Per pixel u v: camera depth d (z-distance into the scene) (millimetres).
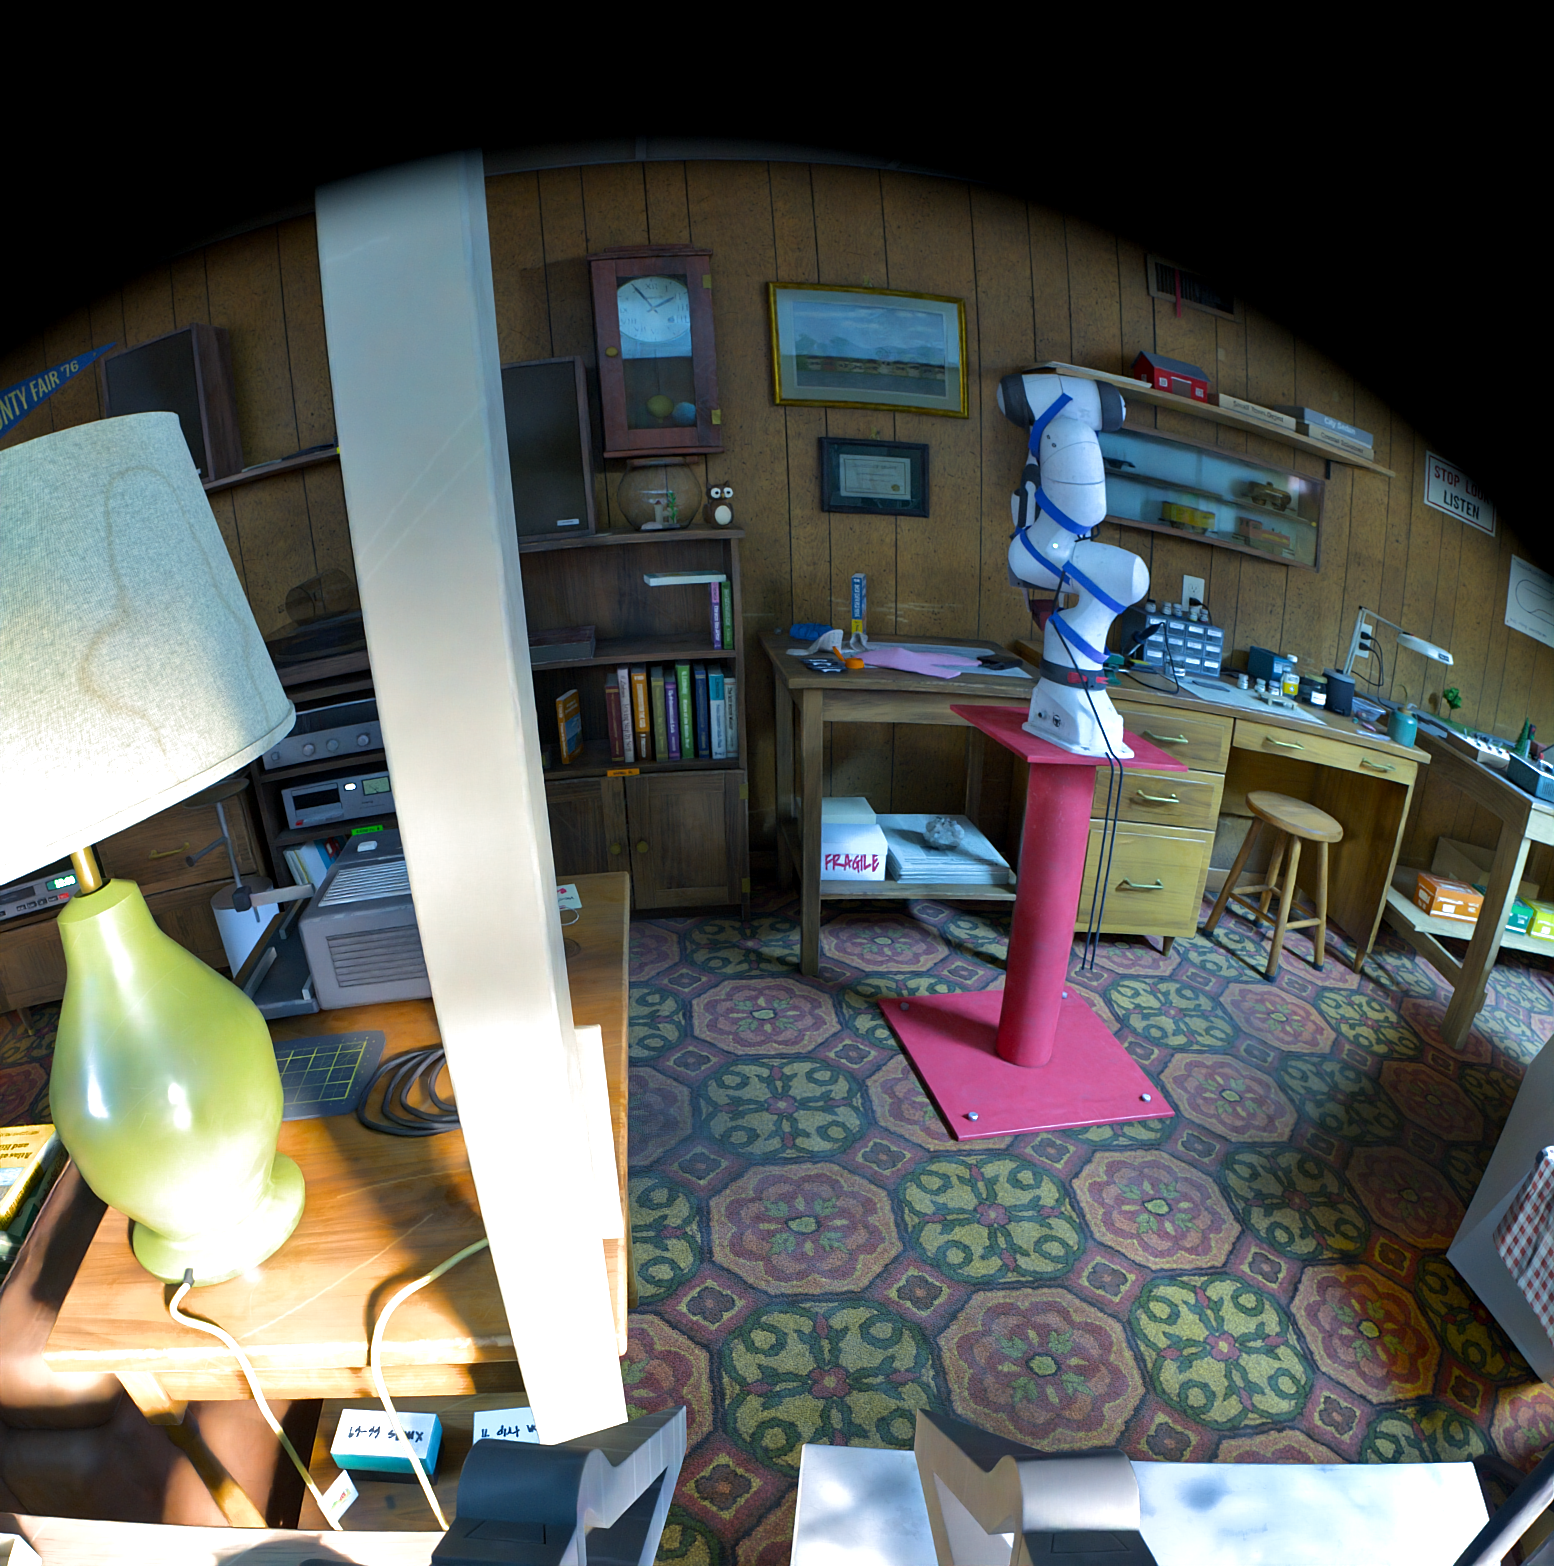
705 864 2424
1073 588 1330
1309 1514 501
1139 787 2014
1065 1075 2011
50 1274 879
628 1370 1553
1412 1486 501
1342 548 1822
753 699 2383
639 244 1418
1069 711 1443
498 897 372
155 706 402
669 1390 1522
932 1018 2178
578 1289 529
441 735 323
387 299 198
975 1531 185
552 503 1775
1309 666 2133
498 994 404
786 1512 1361
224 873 2190
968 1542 183
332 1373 748
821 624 2223
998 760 2485
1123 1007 2224
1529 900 2212
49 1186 1216
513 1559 139
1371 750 1845
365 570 274
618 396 1670
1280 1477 522
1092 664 1412
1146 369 1480
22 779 372
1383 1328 1484
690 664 2292
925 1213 1757
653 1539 197
